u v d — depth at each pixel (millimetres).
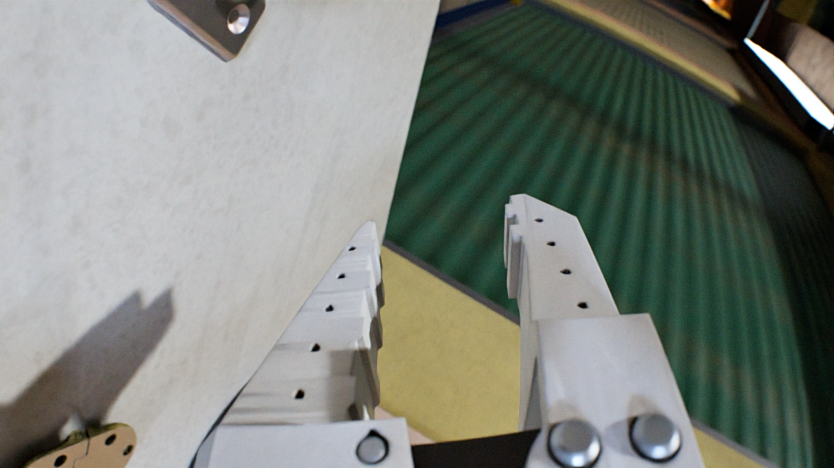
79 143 101
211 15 118
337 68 205
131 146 119
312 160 228
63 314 118
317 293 87
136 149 121
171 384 196
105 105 103
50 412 125
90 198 112
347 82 220
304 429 54
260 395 66
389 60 249
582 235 93
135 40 102
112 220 124
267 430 54
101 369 145
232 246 197
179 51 118
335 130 234
